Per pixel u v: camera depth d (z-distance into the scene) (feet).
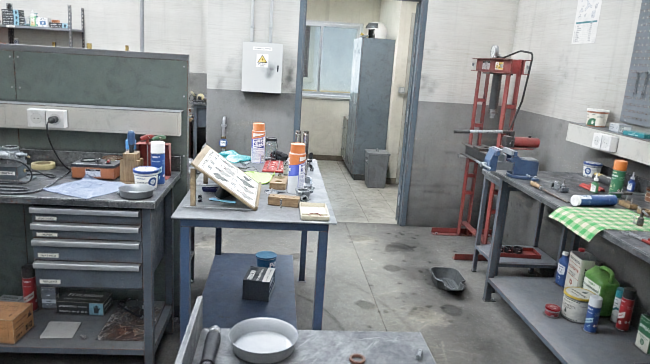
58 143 8.767
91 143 8.808
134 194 7.111
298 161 8.372
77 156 8.786
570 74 12.292
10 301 8.668
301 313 10.459
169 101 8.743
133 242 7.400
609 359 8.378
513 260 12.084
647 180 9.506
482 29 15.256
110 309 8.956
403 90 21.057
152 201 7.131
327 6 24.573
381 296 11.448
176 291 9.539
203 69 24.821
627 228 7.272
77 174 8.015
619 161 8.966
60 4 23.681
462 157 16.117
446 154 16.057
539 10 13.912
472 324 10.452
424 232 15.997
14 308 7.984
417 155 15.996
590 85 11.475
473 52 15.392
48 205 7.234
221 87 15.091
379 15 24.843
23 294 8.617
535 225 13.641
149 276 7.571
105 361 8.434
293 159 8.375
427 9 14.983
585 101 11.640
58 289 8.911
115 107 8.568
